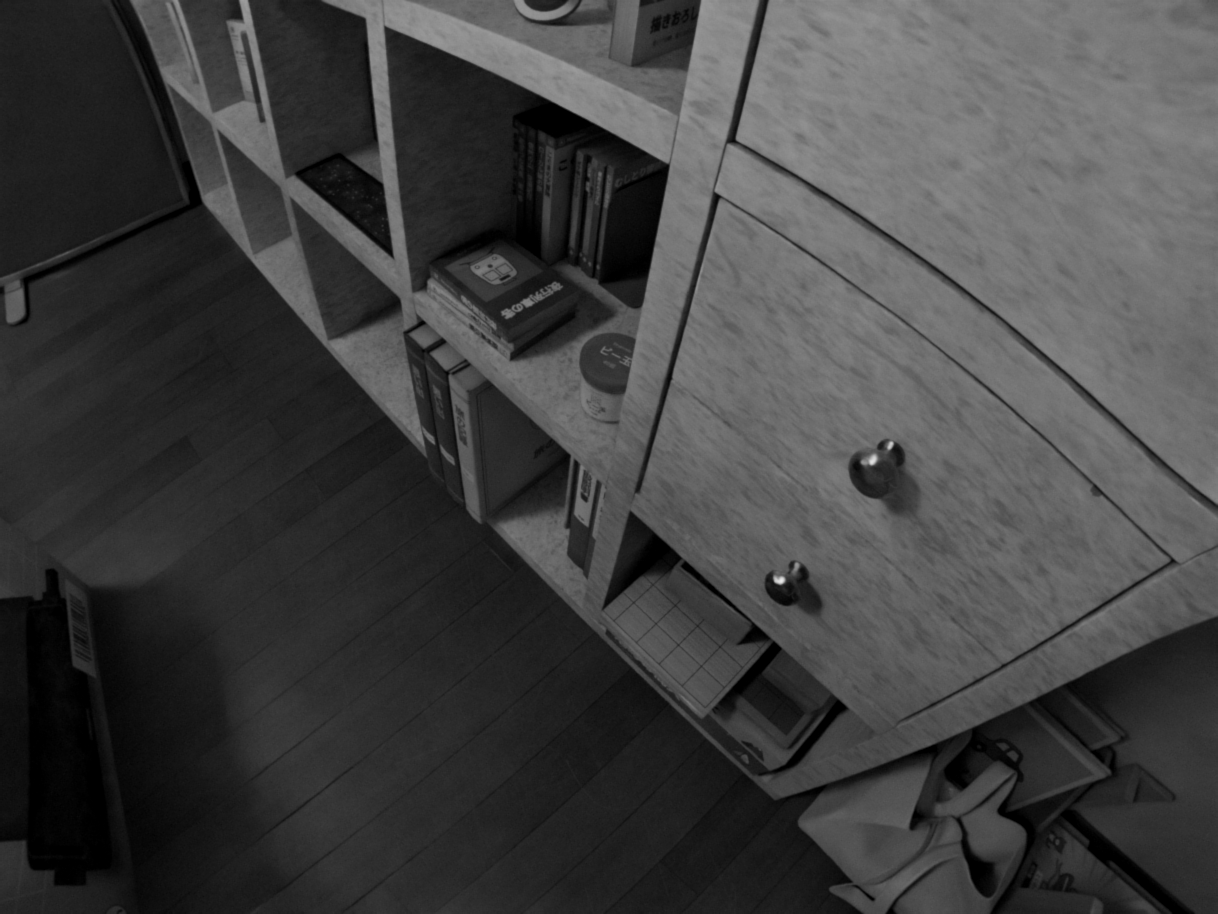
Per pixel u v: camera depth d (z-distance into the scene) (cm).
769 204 34.8
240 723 84.7
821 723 87.0
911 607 44.7
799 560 52.1
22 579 72.2
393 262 81.2
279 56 75.4
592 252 79.0
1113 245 21.6
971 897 61.5
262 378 120.2
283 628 94.0
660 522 65.1
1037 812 71.1
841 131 28.9
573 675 95.5
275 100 80.0
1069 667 34.7
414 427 113.0
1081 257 23.1
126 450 107.7
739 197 36.1
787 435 45.1
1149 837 73.0
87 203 127.7
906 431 36.9
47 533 96.0
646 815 84.7
